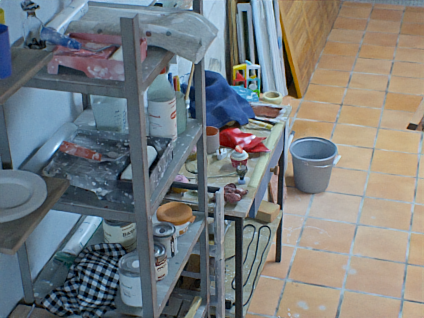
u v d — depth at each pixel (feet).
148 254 6.795
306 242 12.784
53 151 7.231
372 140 15.570
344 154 15.134
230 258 10.874
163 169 7.096
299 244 12.743
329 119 16.357
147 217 6.613
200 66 7.741
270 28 14.080
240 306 9.708
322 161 13.547
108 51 6.414
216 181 9.488
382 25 20.741
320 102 17.036
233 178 9.537
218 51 13.437
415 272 12.074
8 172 6.442
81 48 6.346
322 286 11.852
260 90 14.780
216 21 13.077
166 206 8.307
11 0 6.763
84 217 8.560
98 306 7.252
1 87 5.401
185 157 7.513
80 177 6.746
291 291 11.765
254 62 13.991
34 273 7.834
